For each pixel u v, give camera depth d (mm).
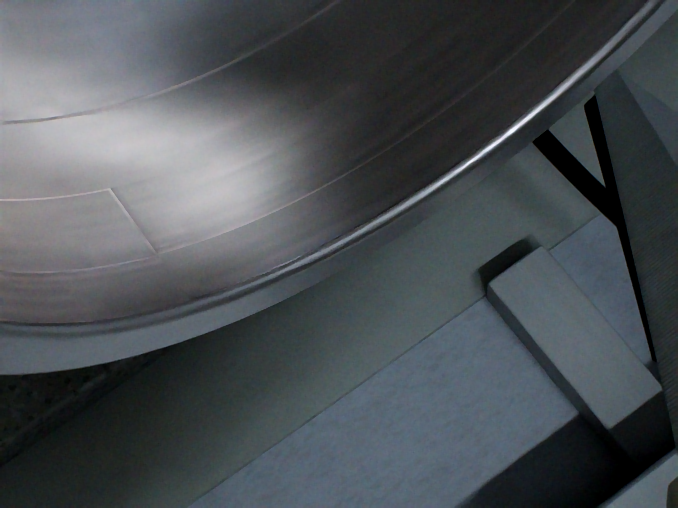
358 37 378
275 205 353
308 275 351
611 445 466
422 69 373
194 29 370
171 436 480
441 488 472
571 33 363
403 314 491
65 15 351
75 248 316
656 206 109
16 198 315
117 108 353
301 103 371
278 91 372
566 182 506
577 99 371
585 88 368
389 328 490
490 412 481
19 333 279
